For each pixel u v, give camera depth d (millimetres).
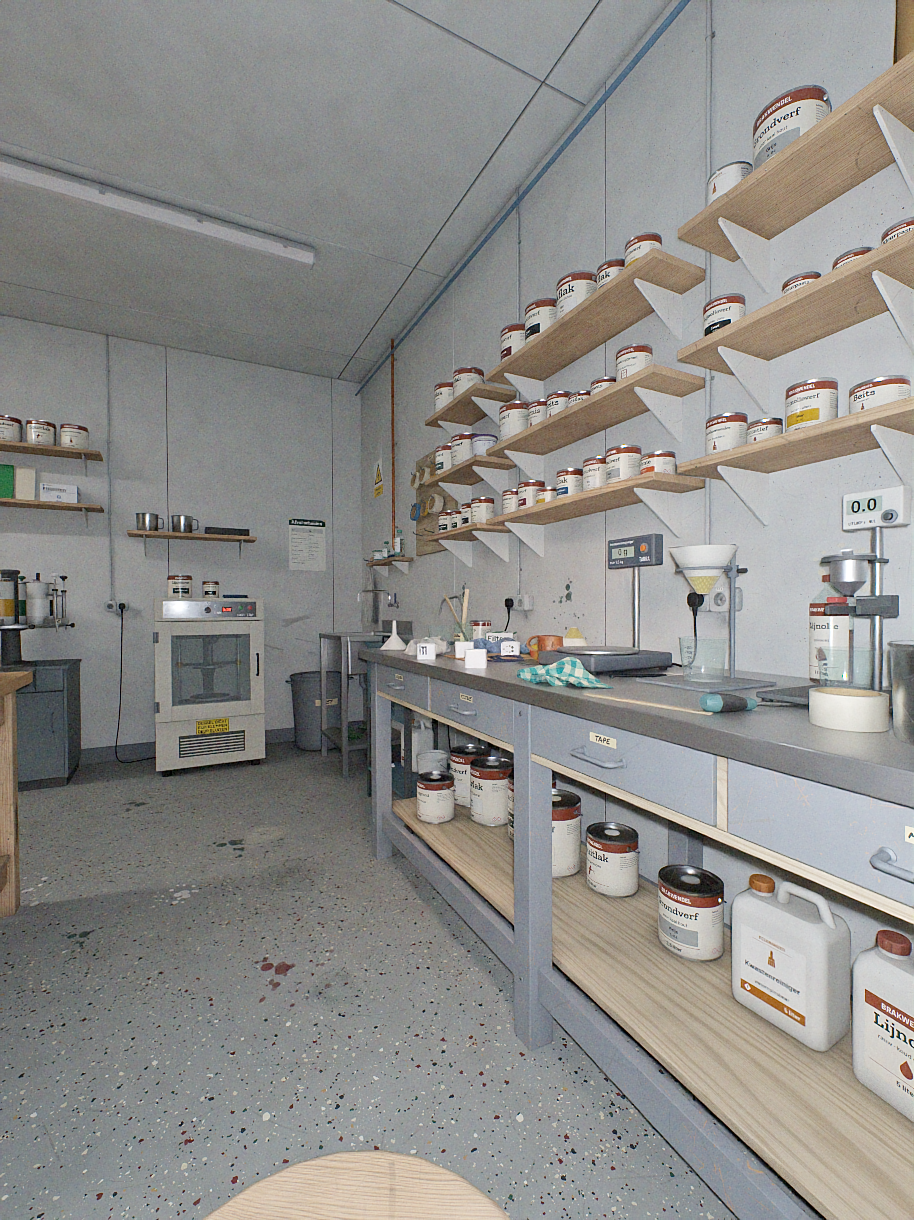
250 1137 1100
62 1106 1170
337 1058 1292
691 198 1654
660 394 1649
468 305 2913
